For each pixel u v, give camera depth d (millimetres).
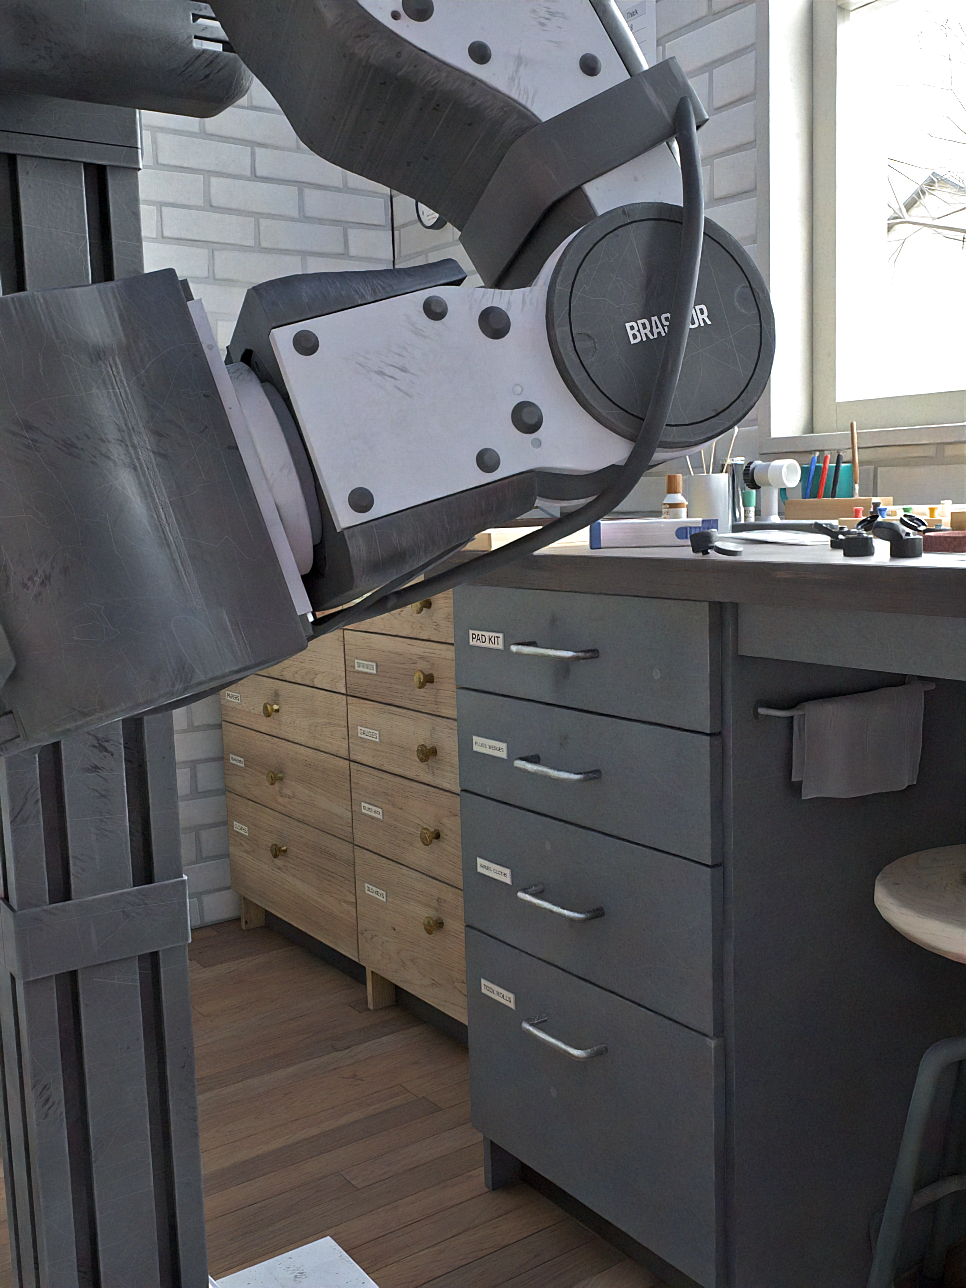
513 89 289
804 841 1338
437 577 308
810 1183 1392
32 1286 473
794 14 2025
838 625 1150
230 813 2742
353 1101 1984
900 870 1260
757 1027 1319
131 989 460
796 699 1312
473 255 342
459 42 286
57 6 373
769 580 1132
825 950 1374
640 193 297
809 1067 1374
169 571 264
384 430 268
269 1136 1883
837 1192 1421
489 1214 1661
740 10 2043
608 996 1431
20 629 258
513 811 1549
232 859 2758
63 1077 458
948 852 1315
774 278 2048
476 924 1643
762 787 1293
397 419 269
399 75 287
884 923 1431
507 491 277
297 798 2460
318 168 2835
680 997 1331
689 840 1296
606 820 1403
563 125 291
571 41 294
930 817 1465
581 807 1438
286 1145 1855
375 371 268
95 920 449
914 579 1007
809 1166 1388
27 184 417
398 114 303
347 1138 1870
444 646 1973
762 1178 1343
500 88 288
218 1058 2152
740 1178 1323
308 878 2454
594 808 1419
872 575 1040
